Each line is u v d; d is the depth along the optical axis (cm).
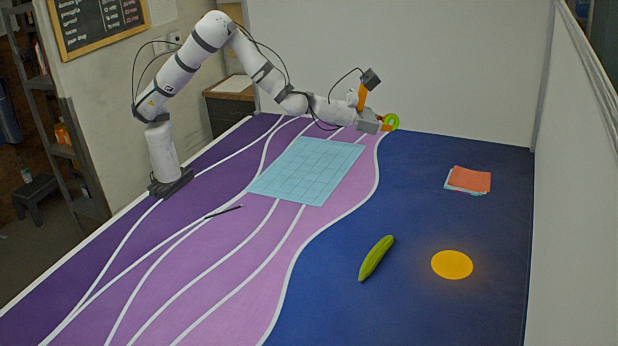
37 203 326.3
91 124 189.5
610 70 204.8
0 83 277.2
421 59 164.3
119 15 190.8
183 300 107.0
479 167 151.8
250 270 115.5
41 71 192.0
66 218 304.1
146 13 205.0
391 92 177.2
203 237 129.5
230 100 248.4
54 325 99.8
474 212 129.3
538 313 77.5
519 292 99.4
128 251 125.7
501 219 125.0
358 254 117.9
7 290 235.8
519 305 95.9
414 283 106.4
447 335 91.3
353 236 124.8
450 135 174.8
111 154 203.8
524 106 154.6
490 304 97.4
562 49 105.2
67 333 97.5
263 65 117.1
